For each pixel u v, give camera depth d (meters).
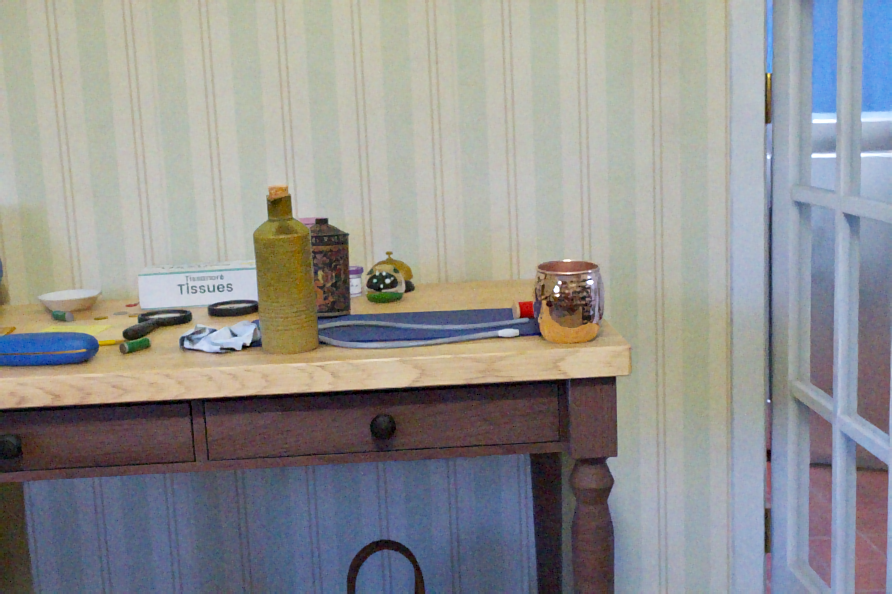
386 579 2.217
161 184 2.080
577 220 2.115
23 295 2.105
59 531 2.181
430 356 1.505
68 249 2.094
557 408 1.560
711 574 2.236
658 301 2.145
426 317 1.754
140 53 2.042
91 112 2.056
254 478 2.176
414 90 2.067
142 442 1.549
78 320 1.892
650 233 2.123
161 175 2.078
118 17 2.031
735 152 2.088
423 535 2.205
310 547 2.201
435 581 2.221
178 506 2.180
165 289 1.956
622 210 2.115
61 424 1.542
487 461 2.185
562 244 2.121
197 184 2.083
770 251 3.287
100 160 2.070
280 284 1.535
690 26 2.064
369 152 2.083
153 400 1.502
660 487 2.204
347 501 2.189
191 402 1.544
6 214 2.080
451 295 1.963
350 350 1.562
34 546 2.184
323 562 2.207
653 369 2.166
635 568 2.229
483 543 2.211
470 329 1.643
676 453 2.194
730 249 2.126
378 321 1.699
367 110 2.071
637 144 2.096
